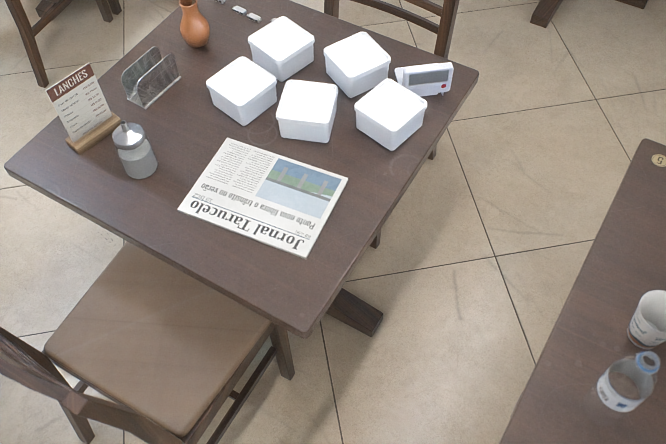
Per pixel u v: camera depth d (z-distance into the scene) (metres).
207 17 1.667
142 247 1.300
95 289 1.560
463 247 2.142
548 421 1.074
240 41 1.613
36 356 1.433
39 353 1.438
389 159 1.392
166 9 2.857
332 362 1.928
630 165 1.371
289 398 1.870
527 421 1.075
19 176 1.391
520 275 2.078
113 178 1.379
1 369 0.993
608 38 2.692
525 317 1.996
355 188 1.351
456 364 1.916
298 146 1.418
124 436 1.821
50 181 1.378
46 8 2.802
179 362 1.452
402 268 2.102
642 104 2.481
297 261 1.255
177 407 1.395
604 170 2.307
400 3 2.850
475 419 1.825
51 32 2.787
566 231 2.168
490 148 2.375
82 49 2.723
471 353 1.935
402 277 2.083
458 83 1.515
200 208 1.322
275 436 1.810
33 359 1.428
